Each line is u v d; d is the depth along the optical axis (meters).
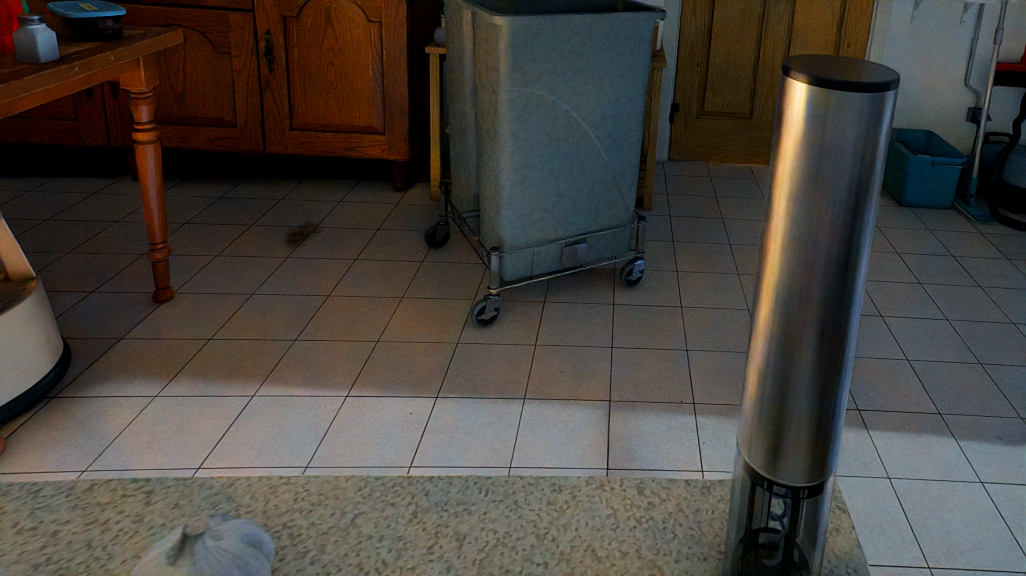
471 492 0.402
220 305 1.969
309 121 2.588
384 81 2.563
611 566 0.366
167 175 2.727
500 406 1.668
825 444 0.319
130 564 0.354
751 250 2.492
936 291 2.333
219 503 0.387
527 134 1.862
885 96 0.278
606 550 0.374
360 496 0.395
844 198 0.285
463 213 2.191
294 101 2.572
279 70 2.530
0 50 1.514
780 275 0.302
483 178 1.968
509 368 1.797
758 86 3.170
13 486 0.393
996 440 1.705
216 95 2.544
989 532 1.457
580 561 0.367
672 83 3.138
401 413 1.627
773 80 3.165
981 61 3.193
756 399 0.323
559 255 2.023
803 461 0.319
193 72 2.518
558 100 1.873
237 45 2.498
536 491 0.405
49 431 1.532
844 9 3.109
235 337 1.845
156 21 2.462
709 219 2.702
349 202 2.612
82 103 2.524
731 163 3.264
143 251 2.208
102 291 2.002
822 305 0.298
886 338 2.055
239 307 1.966
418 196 2.700
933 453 1.644
